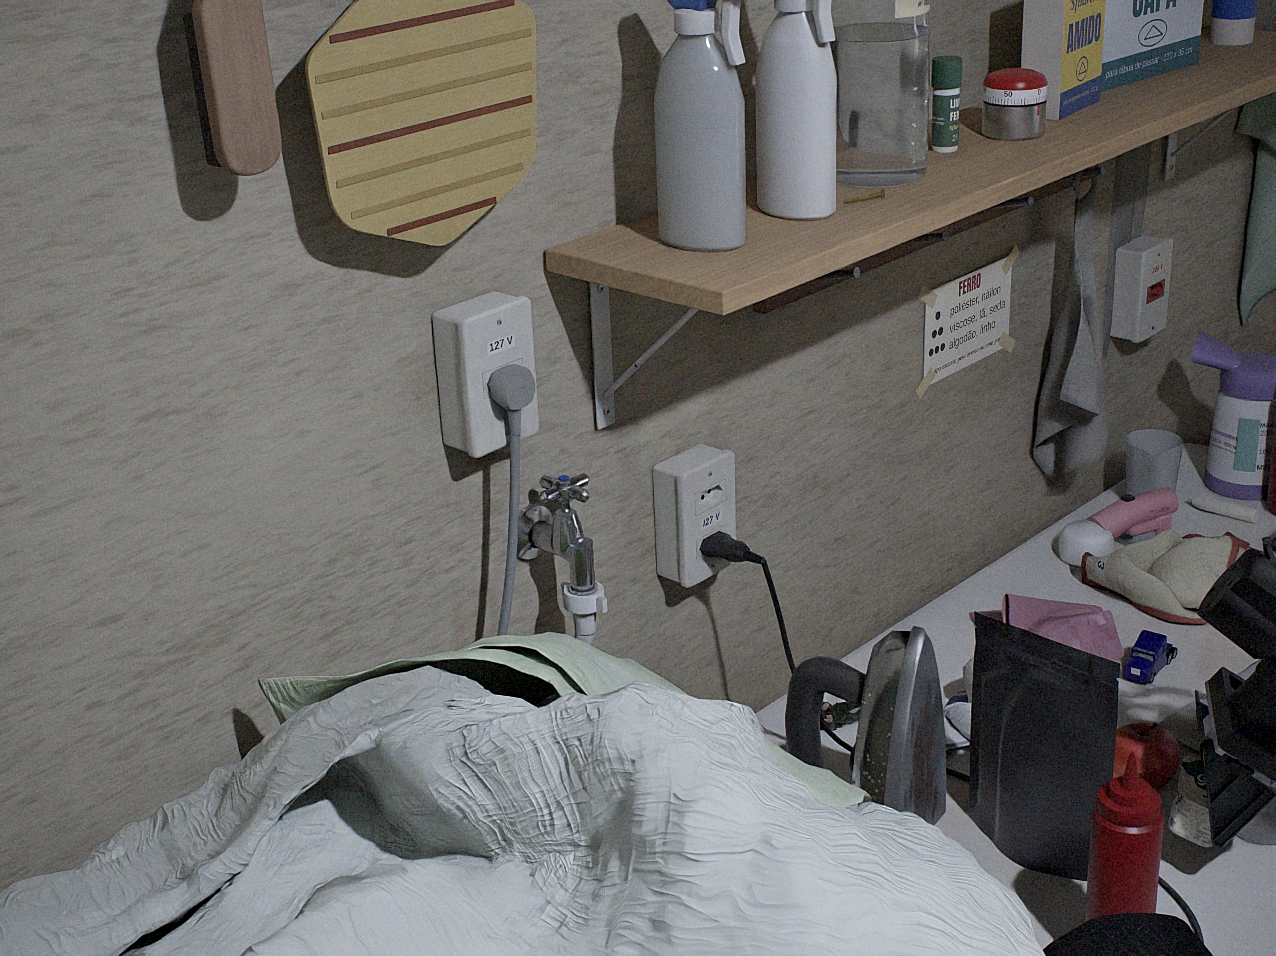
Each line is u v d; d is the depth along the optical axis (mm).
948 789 1778
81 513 1280
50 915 1131
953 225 1968
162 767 1389
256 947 976
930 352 2029
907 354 2002
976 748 1697
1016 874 1651
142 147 1243
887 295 1944
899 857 1050
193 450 1336
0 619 1254
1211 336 2557
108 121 1219
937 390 2066
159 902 1109
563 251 1533
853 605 2050
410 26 1318
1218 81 2014
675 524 1729
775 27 1546
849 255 1528
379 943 1003
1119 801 1449
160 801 1396
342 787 1207
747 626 1907
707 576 1764
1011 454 2227
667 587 1791
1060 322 2169
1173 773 1749
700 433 1768
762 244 1528
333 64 1278
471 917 1037
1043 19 1852
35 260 1205
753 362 1802
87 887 1156
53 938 1099
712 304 1430
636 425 1695
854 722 1896
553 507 1639
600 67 1544
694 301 1442
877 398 1980
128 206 1246
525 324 1495
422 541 1530
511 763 1100
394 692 1220
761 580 1905
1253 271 2589
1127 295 2294
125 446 1293
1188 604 2058
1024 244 2128
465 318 1448
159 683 1367
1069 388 2132
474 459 1551
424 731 1123
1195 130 2369
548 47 1495
